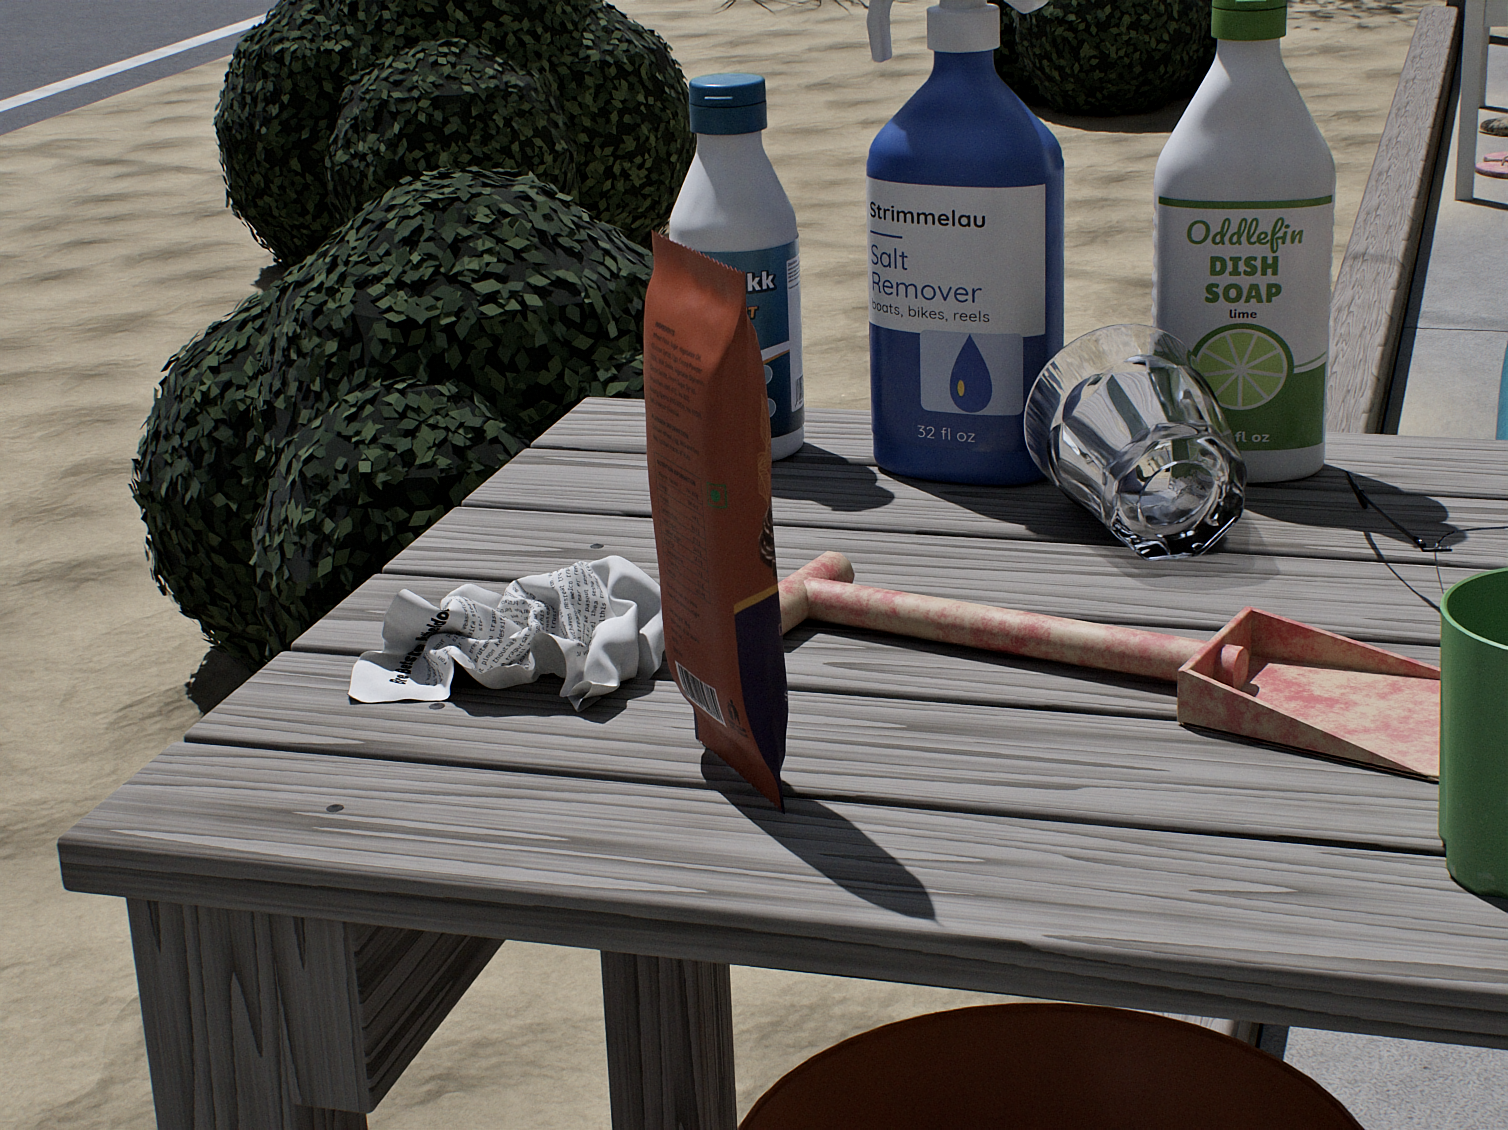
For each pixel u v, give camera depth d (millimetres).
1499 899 828
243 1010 934
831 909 839
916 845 881
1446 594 836
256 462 2926
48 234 5607
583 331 2844
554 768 955
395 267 2842
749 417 859
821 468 1277
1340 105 6453
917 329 1222
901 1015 2332
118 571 3538
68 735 3009
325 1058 931
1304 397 1211
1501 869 823
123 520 3745
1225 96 1172
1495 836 821
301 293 2900
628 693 1016
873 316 1240
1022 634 1022
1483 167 5611
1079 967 813
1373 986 786
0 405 4344
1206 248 1190
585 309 2843
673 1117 1473
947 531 1185
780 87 7022
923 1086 1284
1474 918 817
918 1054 1278
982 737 963
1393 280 4417
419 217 2881
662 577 927
